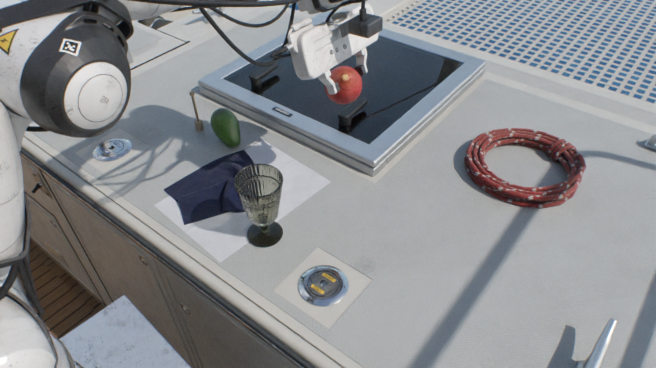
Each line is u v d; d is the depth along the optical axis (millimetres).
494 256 937
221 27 1683
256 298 879
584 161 1074
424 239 971
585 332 817
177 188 1090
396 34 1526
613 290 876
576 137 1201
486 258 934
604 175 1098
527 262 925
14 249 530
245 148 1192
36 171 1330
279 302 870
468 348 800
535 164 1130
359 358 790
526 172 1110
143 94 1378
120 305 1003
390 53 1556
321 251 955
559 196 1010
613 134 1207
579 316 839
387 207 1037
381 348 802
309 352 801
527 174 1105
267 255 949
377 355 794
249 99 1273
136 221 1023
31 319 568
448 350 798
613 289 877
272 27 1673
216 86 1322
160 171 1135
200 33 1652
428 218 1012
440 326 830
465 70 1360
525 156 1151
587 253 938
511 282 893
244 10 1782
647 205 1028
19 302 583
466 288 885
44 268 2136
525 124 1243
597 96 1638
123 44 512
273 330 834
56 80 437
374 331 825
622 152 1156
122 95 492
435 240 969
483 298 869
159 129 1255
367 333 823
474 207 1033
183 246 970
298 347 809
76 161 1167
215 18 1737
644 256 930
